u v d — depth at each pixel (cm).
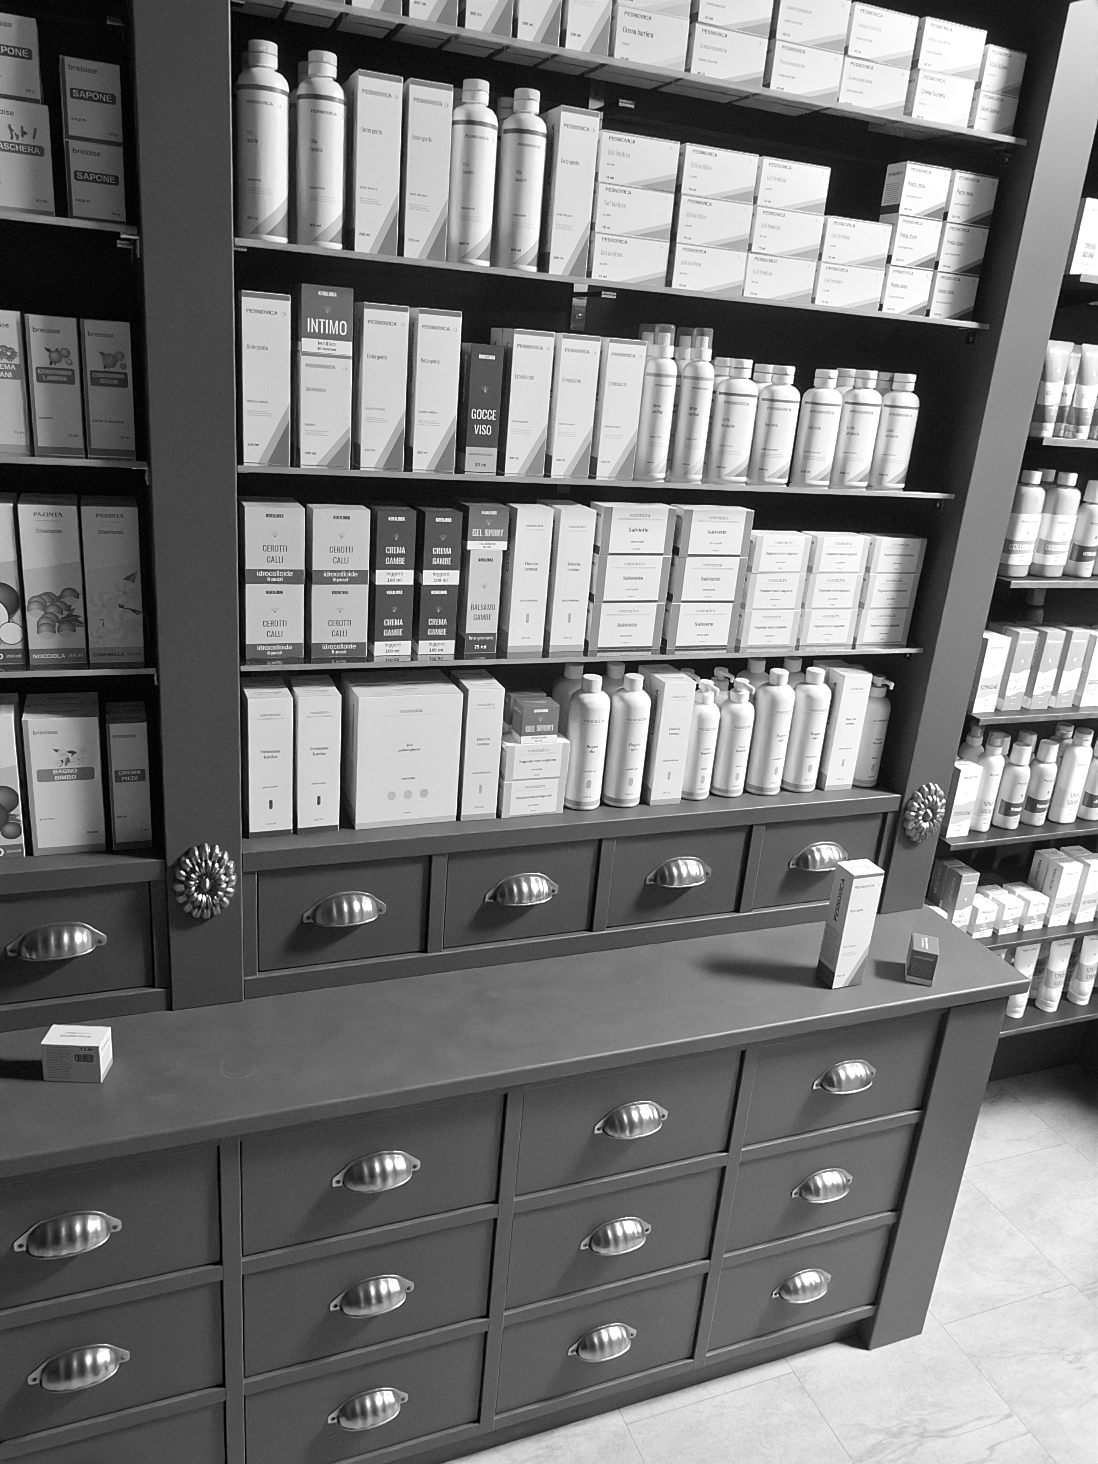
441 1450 170.6
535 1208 156.2
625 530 155.0
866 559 171.9
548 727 160.4
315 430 134.6
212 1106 131.5
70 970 142.9
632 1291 169.8
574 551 152.9
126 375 125.2
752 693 170.8
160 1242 135.4
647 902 174.3
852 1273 190.1
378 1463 162.3
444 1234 152.2
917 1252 193.0
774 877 182.4
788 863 182.5
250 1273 142.1
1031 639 197.3
